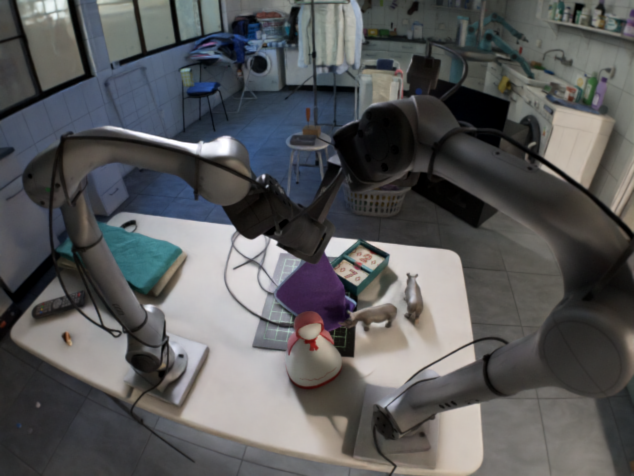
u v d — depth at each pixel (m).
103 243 0.407
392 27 4.485
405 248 0.904
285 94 4.852
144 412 1.167
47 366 1.284
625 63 1.621
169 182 2.754
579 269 0.174
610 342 0.130
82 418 1.102
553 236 0.175
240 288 0.801
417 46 4.154
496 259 1.868
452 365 0.607
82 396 1.187
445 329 0.680
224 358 0.641
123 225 1.013
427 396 0.357
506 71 2.883
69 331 0.670
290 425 0.526
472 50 2.714
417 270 0.833
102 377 0.581
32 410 1.084
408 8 4.250
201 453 1.049
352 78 4.661
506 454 0.976
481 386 0.260
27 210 1.607
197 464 1.012
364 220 2.230
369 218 2.246
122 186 2.482
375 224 2.191
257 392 0.580
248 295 0.783
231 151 0.360
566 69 2.458
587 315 0.143
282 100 4.585
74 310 0.724
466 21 2.673
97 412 1.136
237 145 0.387
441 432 0.497
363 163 0.317
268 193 0.391
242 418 0.536
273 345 0.666
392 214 2.246
